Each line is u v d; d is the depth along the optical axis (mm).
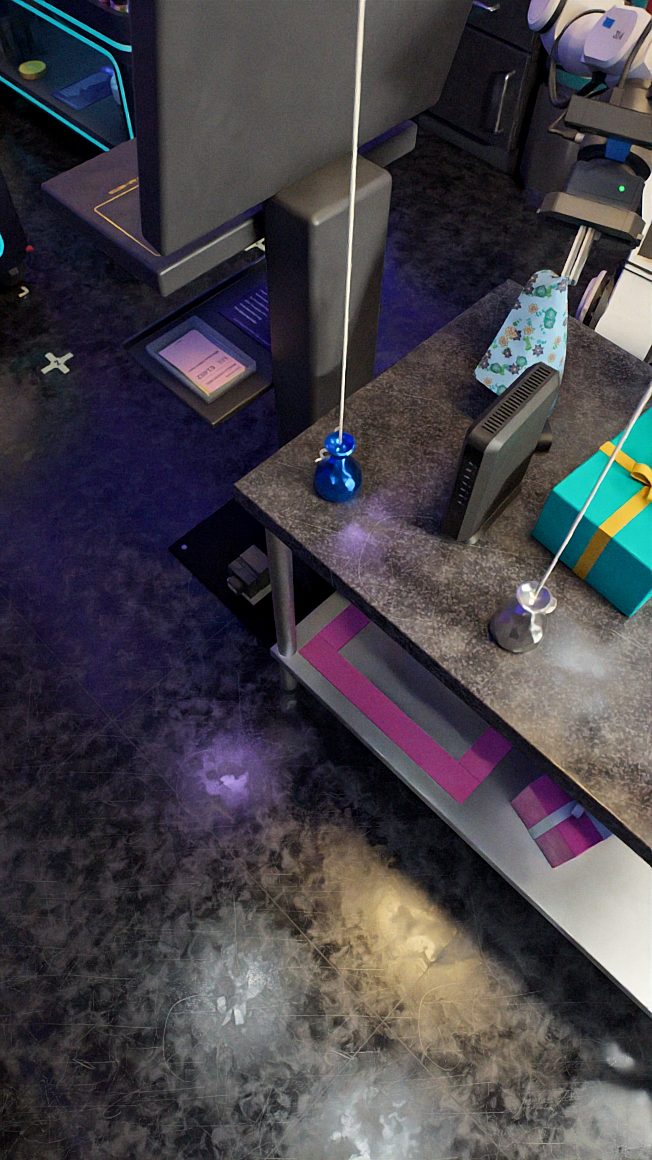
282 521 948
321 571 940
